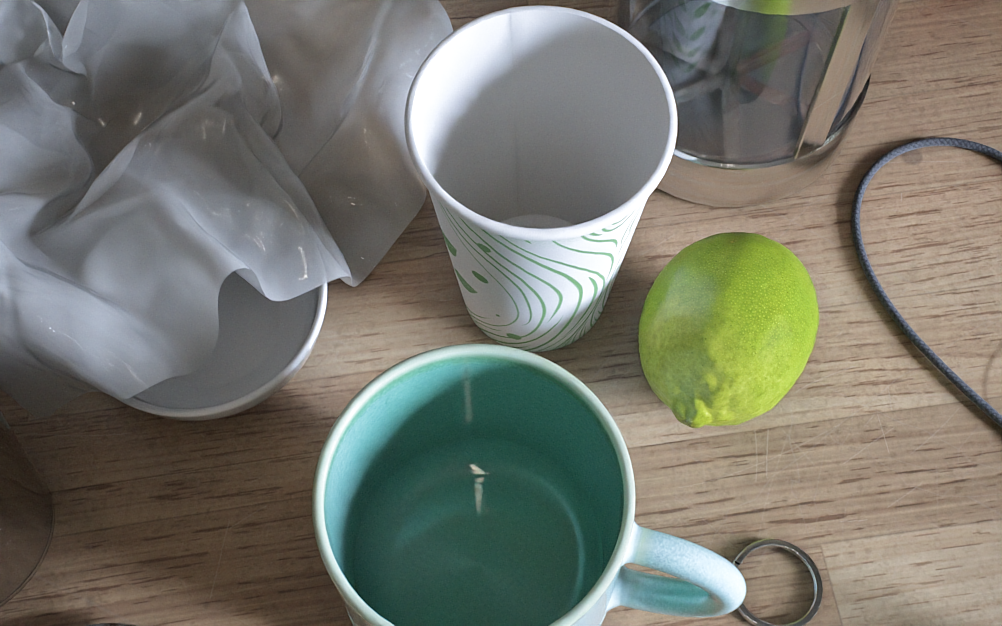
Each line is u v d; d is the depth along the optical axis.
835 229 0.510
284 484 0.465
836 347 0.489
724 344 0.432
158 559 0.454
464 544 0.451
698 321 0.435
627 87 0.426
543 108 0.454
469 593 0.444
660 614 0.448
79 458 0.469
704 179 0.495
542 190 0.492
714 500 0.464
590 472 0.429
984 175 0.520
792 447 0.473
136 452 0.470
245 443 0.472
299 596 0.449
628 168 0.449
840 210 0.513
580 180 0.480
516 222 0.503
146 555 0.455
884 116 0.531
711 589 0.384
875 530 0.461
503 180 0.483
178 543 0.457
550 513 0.456
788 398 0.481
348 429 0.394
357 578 0.438
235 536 0.458
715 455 0.471
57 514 0.461
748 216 0.512
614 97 0.435
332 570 0.370
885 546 0.458
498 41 0.424
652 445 0.473
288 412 0.477
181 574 0.452
